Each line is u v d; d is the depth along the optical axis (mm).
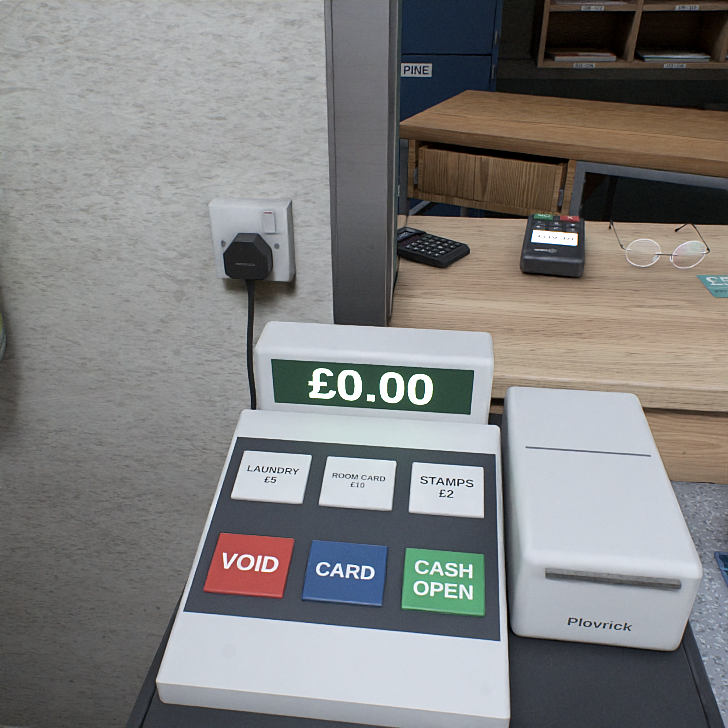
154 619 1194
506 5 2638
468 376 560
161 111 758
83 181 809
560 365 746
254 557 498
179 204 810
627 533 464
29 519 1104
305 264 830
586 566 447
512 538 504
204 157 778
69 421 993
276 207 770
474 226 1092
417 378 566
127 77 744
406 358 560
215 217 781
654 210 2958
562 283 917
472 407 575
